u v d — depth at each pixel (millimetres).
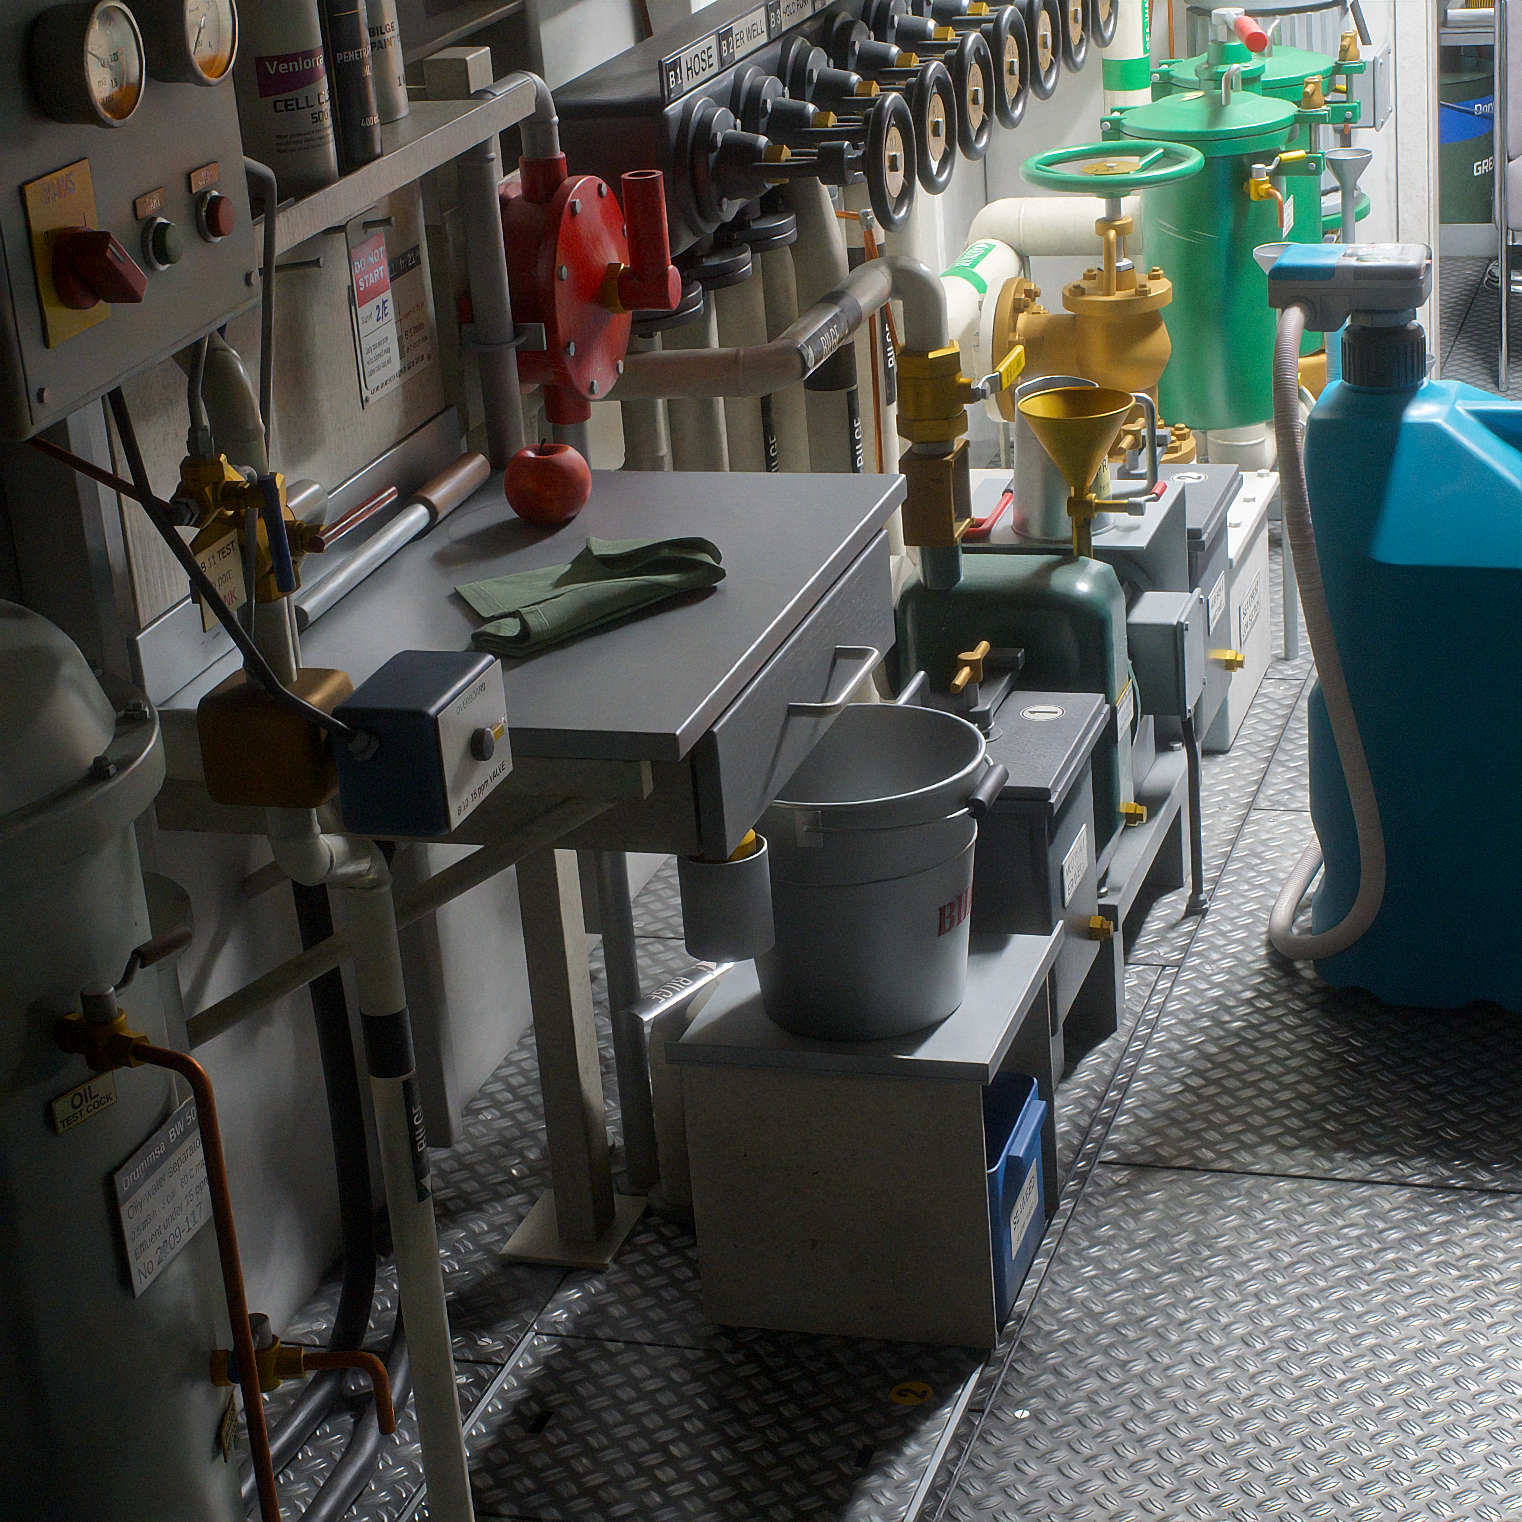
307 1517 2985
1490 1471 2962
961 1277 3199
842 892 3105
